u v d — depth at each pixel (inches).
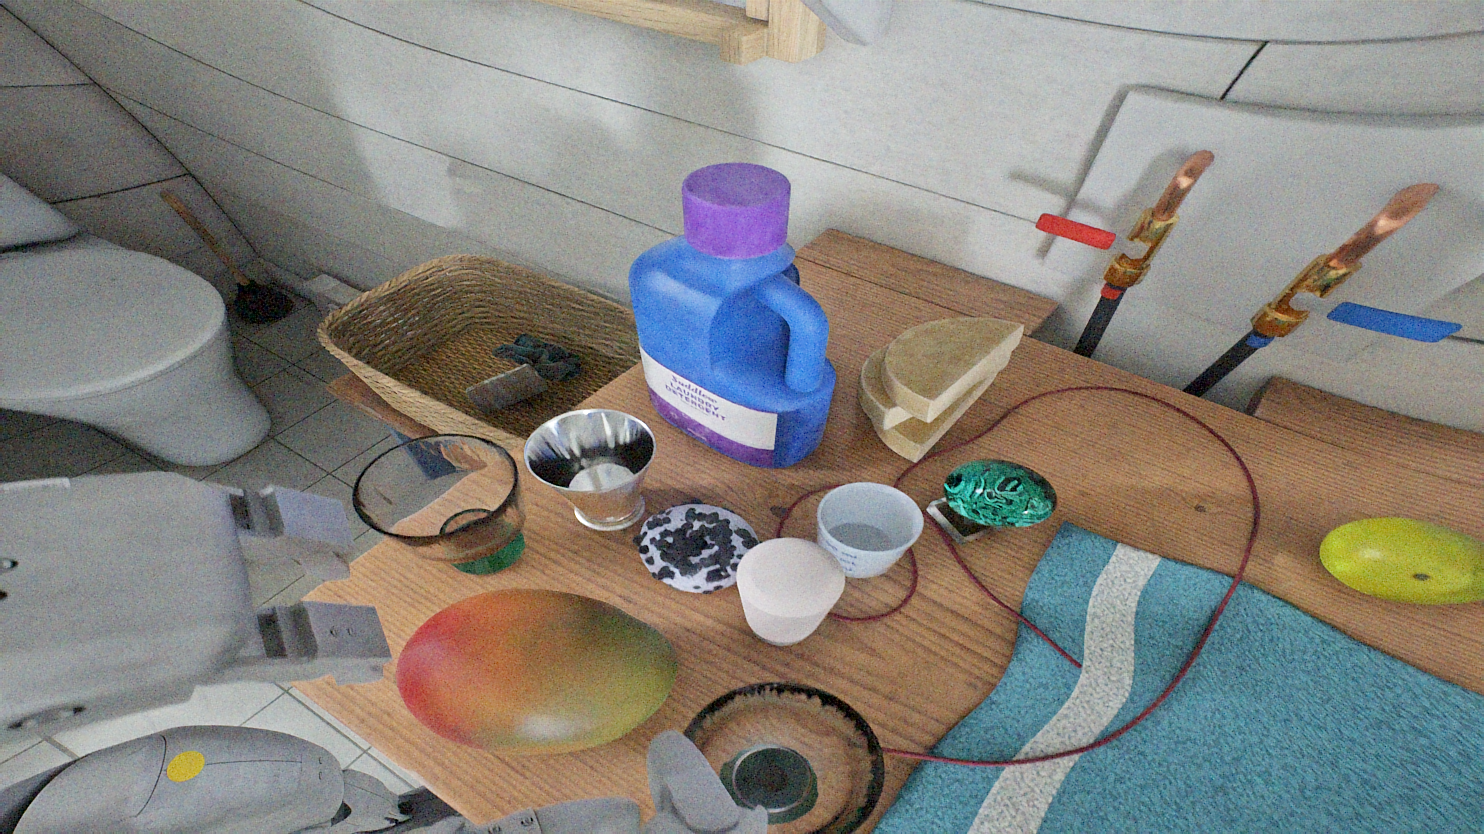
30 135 62.61
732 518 20.36
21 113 61.97
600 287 46.60
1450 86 18.99
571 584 20.16
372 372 40.15
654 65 30.20
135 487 8.87
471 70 36.56
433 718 15.04
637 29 29.17
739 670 18.60
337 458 64.90
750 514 21.80
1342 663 18.72
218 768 25.51
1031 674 18.37
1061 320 29.71
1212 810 16.44
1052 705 17.86
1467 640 19.61
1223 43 19.79
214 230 73.97
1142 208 23.45
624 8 26.61
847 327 27.63
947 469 23.08
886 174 28.54
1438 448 24.01
